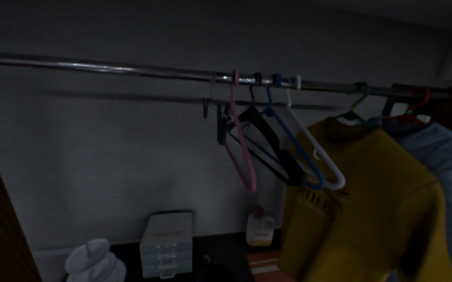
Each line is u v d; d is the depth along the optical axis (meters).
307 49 0.884
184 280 0.857
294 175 0.245
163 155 0.928
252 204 1.156
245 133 0.975
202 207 1.088
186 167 0.977
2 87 0.706
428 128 0.437
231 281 0.251
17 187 0.844
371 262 0.377
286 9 0.805
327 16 0.849
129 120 0.838
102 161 0.879
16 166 0.812
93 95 0.775
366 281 0.389
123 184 0.940
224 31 0.788
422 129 0.446
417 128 0.476
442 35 1.001
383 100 1.075
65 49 0.703
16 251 0.441
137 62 0.765
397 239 0.319
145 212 1.024
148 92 0.813
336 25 0.871
